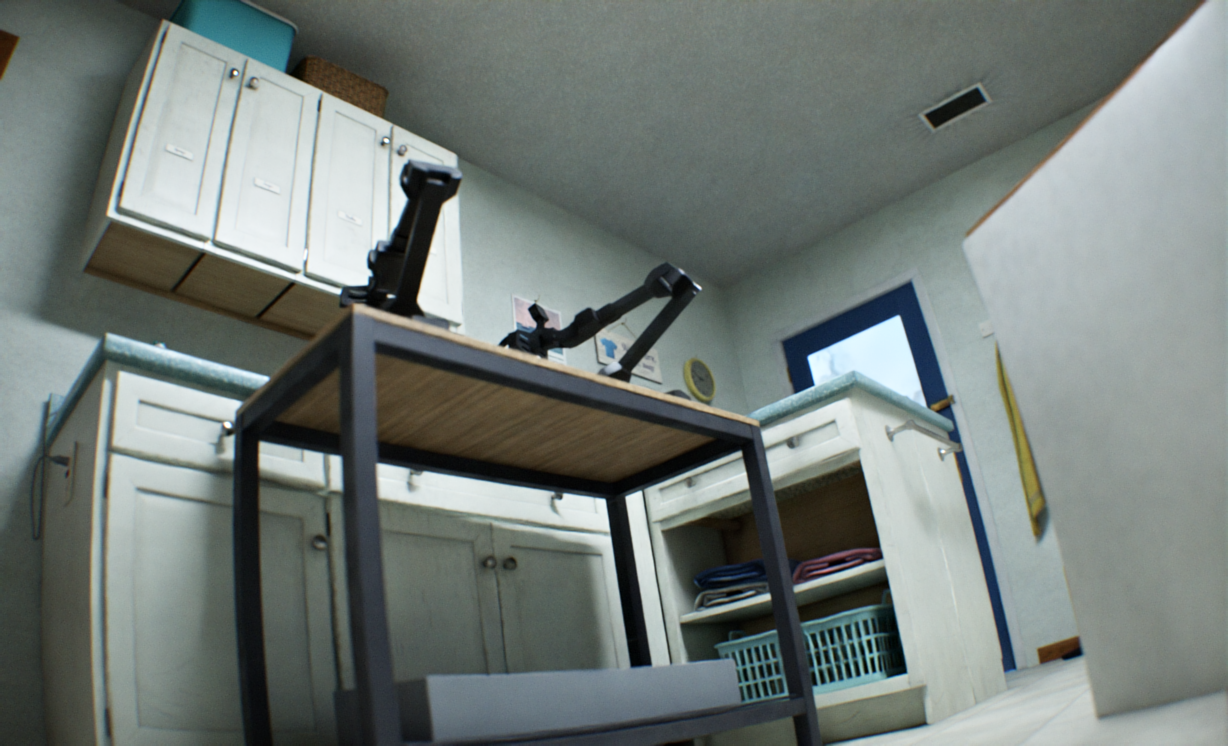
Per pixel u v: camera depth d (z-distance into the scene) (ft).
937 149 12.533
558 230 12.360
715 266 14.968
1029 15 9.822
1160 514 2.886
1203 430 2.704
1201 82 2.625
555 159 11.558
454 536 6.079
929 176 13.214
